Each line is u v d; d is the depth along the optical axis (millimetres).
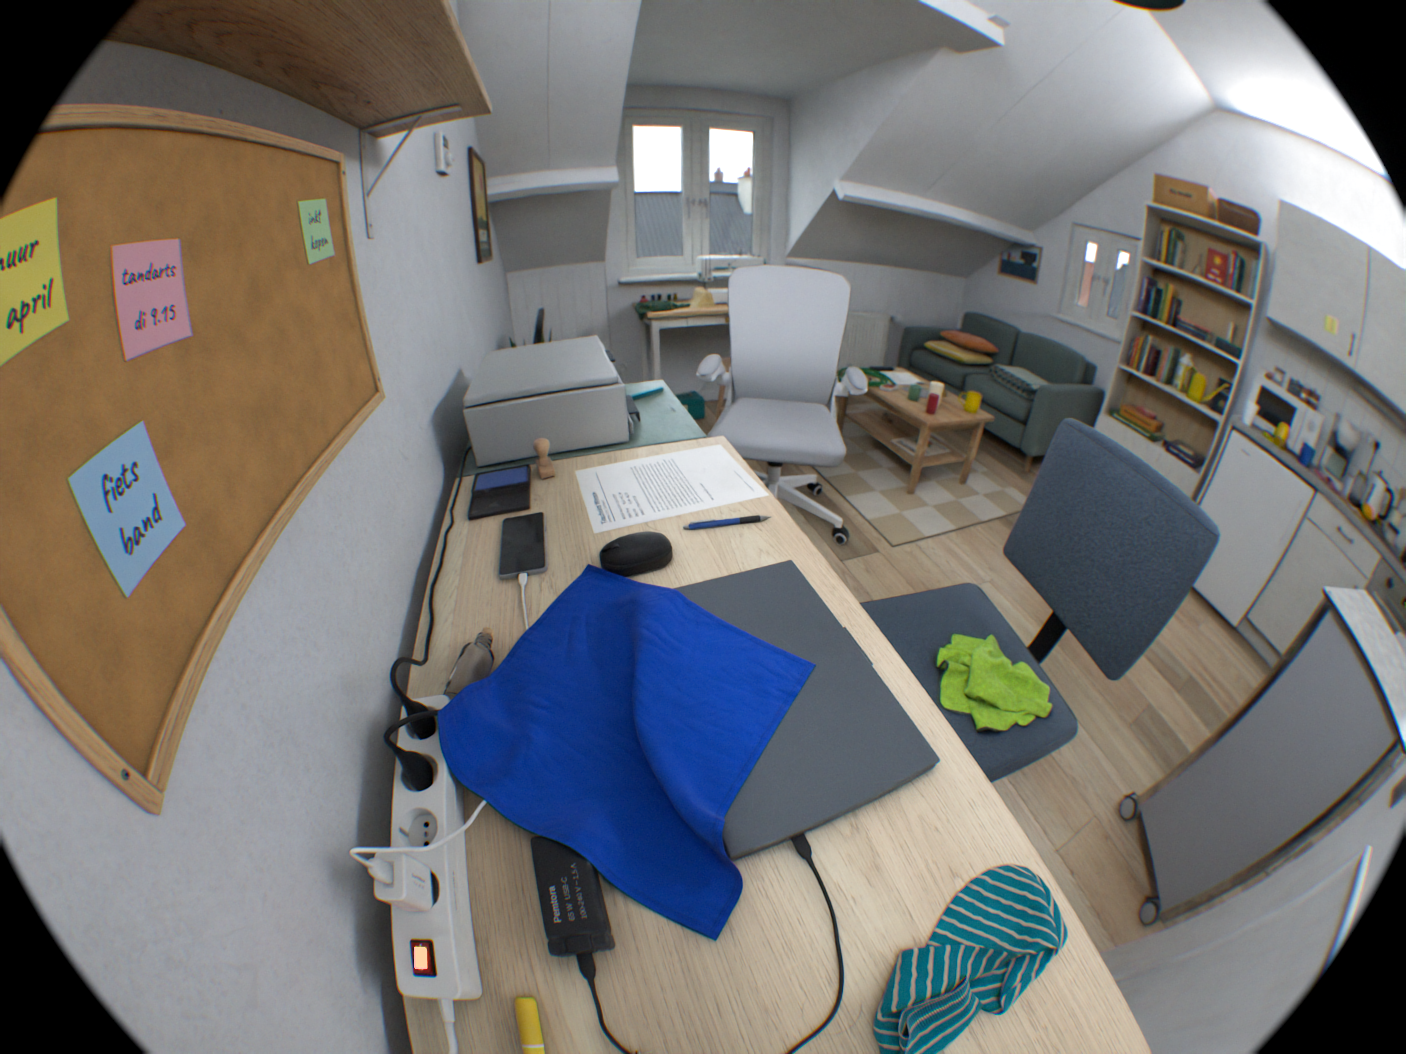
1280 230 562
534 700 438
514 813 320
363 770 337
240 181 175
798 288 1704
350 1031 117
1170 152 1081
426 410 783
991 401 2469
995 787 955
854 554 1794
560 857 289
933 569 1707
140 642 114
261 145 183
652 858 314
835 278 1645
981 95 1241
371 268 512
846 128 1753
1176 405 1727
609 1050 174
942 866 288
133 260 90
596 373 850
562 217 1966
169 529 153
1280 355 930
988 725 630
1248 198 735
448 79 325
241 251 206
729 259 2378
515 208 1799
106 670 82
